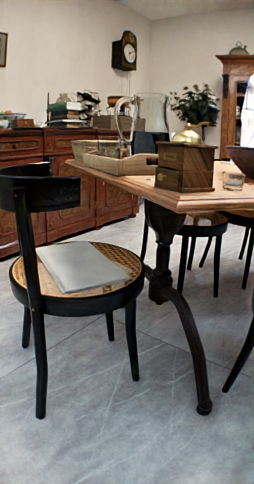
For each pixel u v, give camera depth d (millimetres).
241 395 937
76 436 782
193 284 1785
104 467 680
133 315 930
